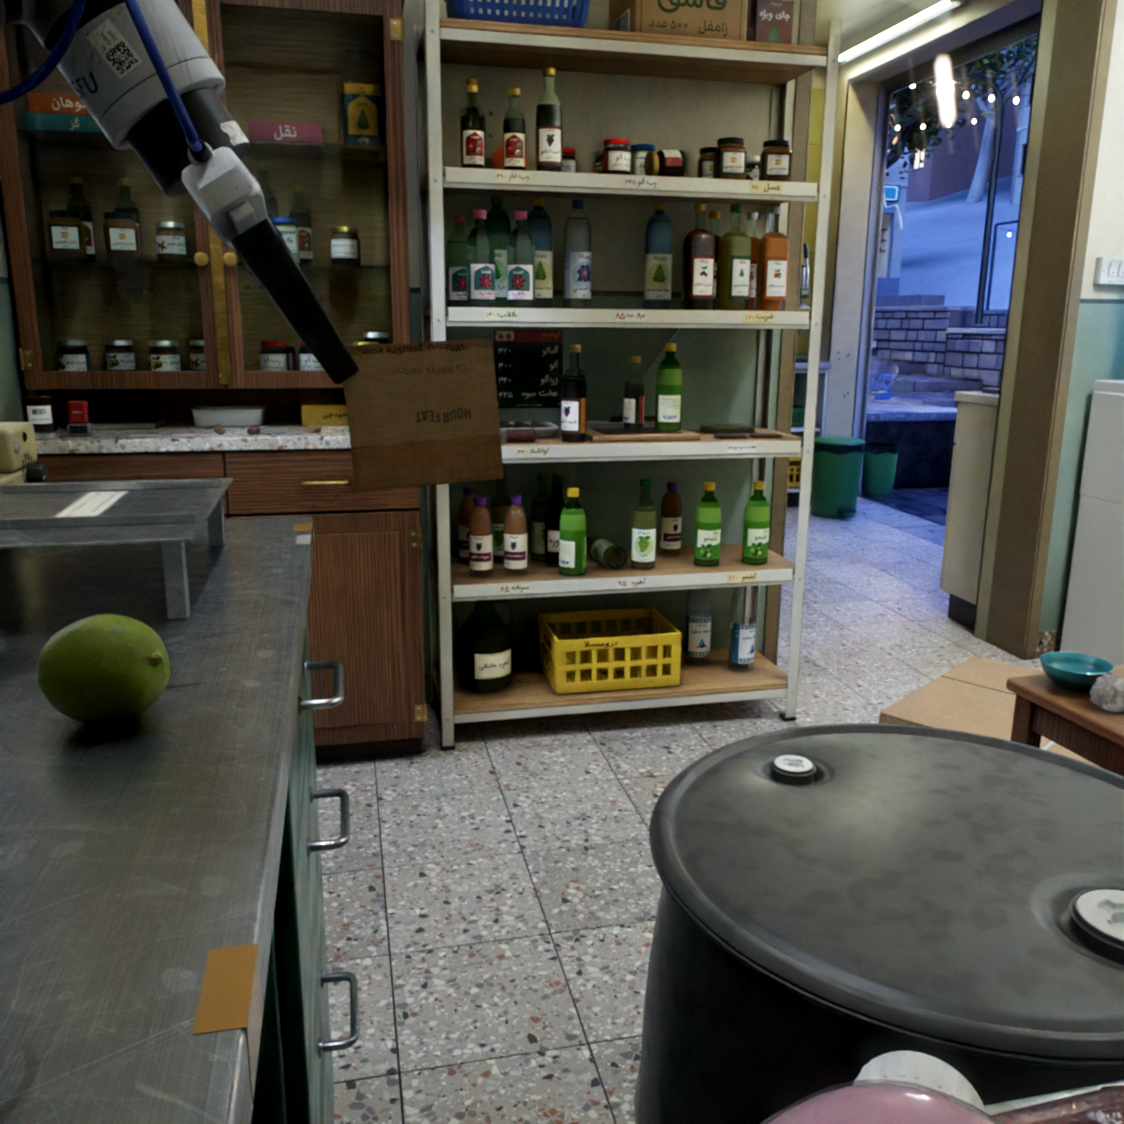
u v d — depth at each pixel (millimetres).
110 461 2241
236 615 778
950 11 4927
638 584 2672
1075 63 3055
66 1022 327
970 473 3725
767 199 2513
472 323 2420
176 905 393
